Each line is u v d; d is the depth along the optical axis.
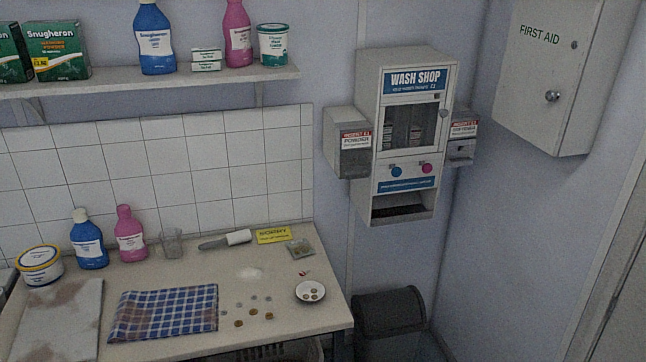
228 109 1.698
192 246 1.872
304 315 1.537
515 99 1.444
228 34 1.446
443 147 1.709
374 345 2.125
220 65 1.477
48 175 1.652
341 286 2.287
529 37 1.350
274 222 1.989
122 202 1.772
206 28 1.542
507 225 1.775
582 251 1.416
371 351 2.149
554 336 1.588
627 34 1.170
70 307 1.546
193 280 1.691
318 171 1.924
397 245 2.240
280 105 1.739
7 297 1.867
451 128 1.681
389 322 2.102
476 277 2.044
